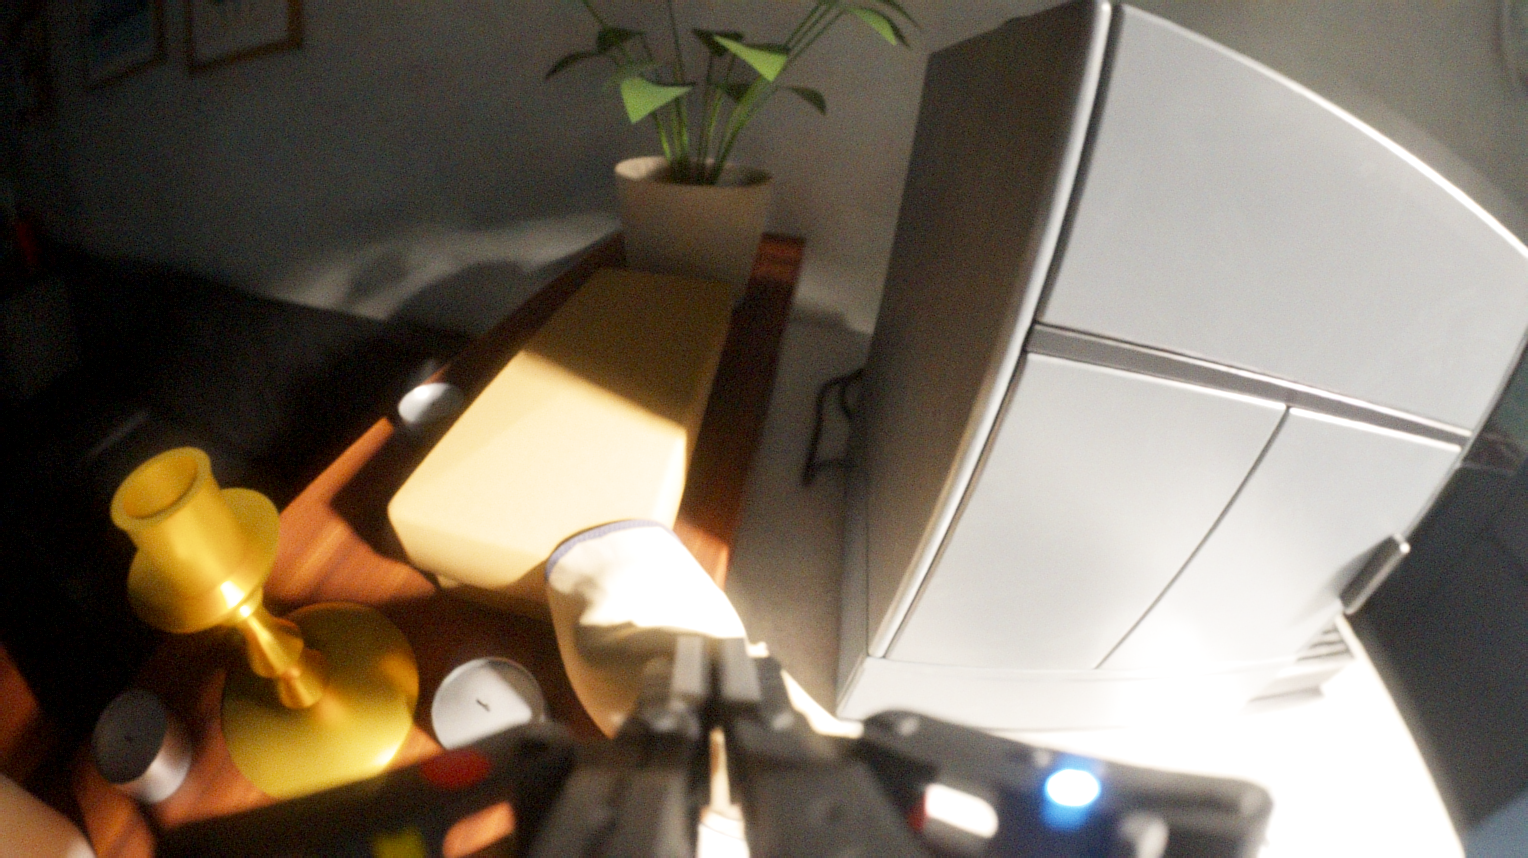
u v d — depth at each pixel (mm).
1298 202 102
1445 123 376
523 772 53
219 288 796
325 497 209
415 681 145
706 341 282
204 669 117
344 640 143
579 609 135
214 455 821
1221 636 191
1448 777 376
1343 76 415
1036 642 200
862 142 602
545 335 268
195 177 745
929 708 237
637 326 288
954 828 61
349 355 696
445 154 672
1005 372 142
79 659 570
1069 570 176
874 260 670
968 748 58
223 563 88
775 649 302
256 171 721
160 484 84
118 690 583
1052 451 152
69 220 895
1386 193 92
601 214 690
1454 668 498
